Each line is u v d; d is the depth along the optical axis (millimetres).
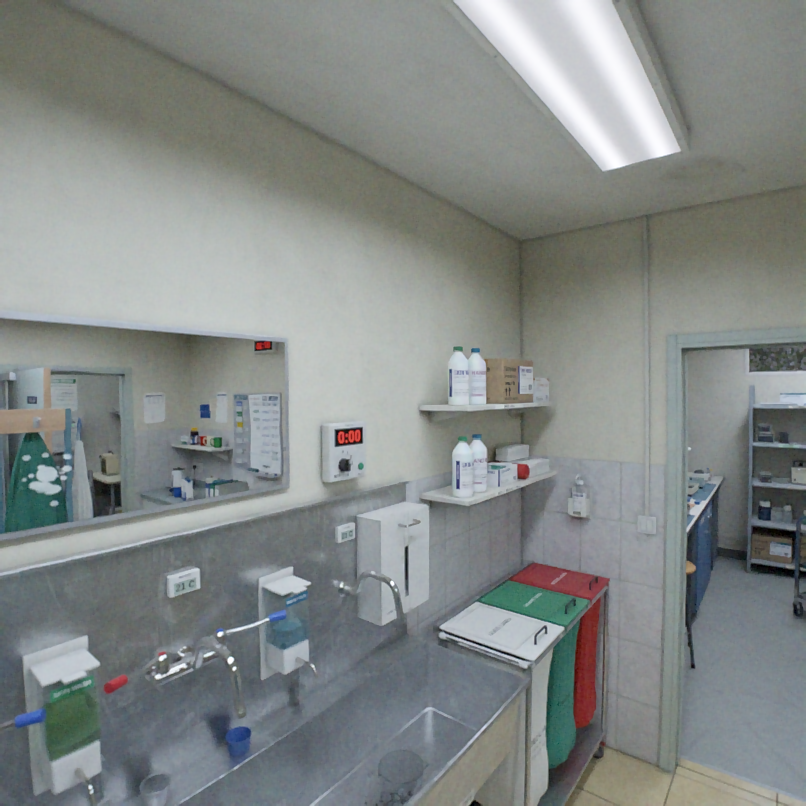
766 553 4693
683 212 2200
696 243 2170
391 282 1844
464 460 1886
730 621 3744
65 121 996
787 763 2240
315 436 1551
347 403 1662
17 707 915
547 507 2636
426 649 1816
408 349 1925
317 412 1557
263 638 1366
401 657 1721
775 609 3916
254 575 1356
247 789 1205
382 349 1803
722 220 2102
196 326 1237
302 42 1134
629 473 2368
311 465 1537
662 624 2276
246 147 1347
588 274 2482
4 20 902
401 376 1891
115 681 953
